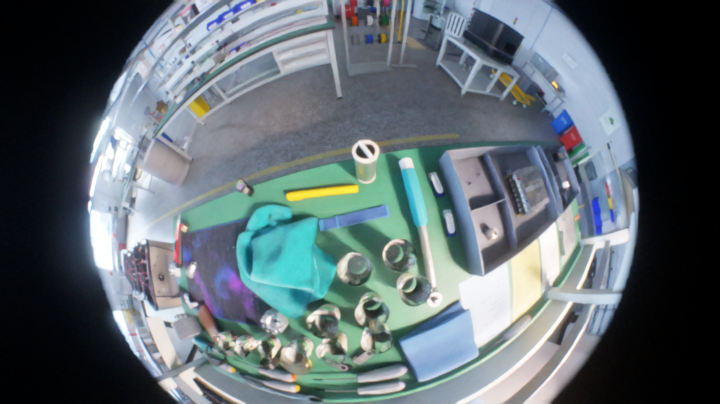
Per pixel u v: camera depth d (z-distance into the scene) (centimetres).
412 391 17.1
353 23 91.2
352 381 19.0
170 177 98.9
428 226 28.2
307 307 24.4
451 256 26.5
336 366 19.6
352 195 30.1
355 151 24.2
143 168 52.1
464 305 23.5
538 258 24.3
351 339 22.6
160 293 32.4
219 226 28.3
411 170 28.0
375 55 171.9
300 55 85.4
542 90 132.7
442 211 28.9
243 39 74.0
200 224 28.7
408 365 20.1
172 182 105.6
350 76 154.1
